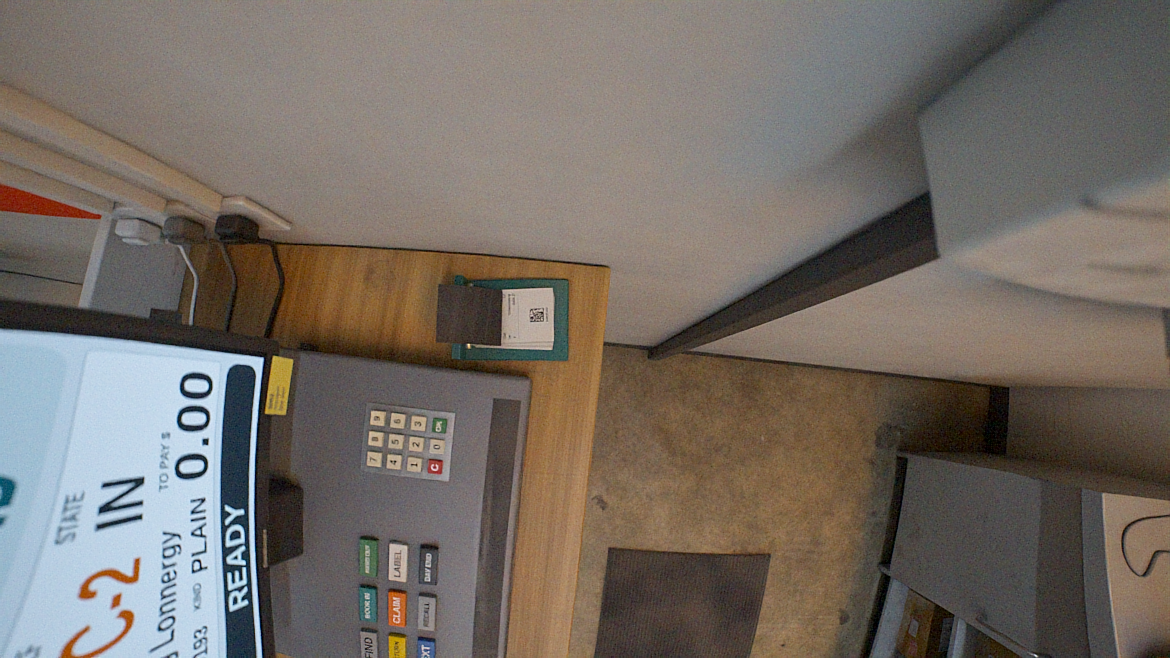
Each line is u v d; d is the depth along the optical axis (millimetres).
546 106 206
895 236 250
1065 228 95
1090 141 83
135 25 133
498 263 484
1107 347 485
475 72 180
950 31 107
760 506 1352
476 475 430
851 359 1064
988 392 1387
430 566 407
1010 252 119
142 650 207
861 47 127
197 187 293
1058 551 681
